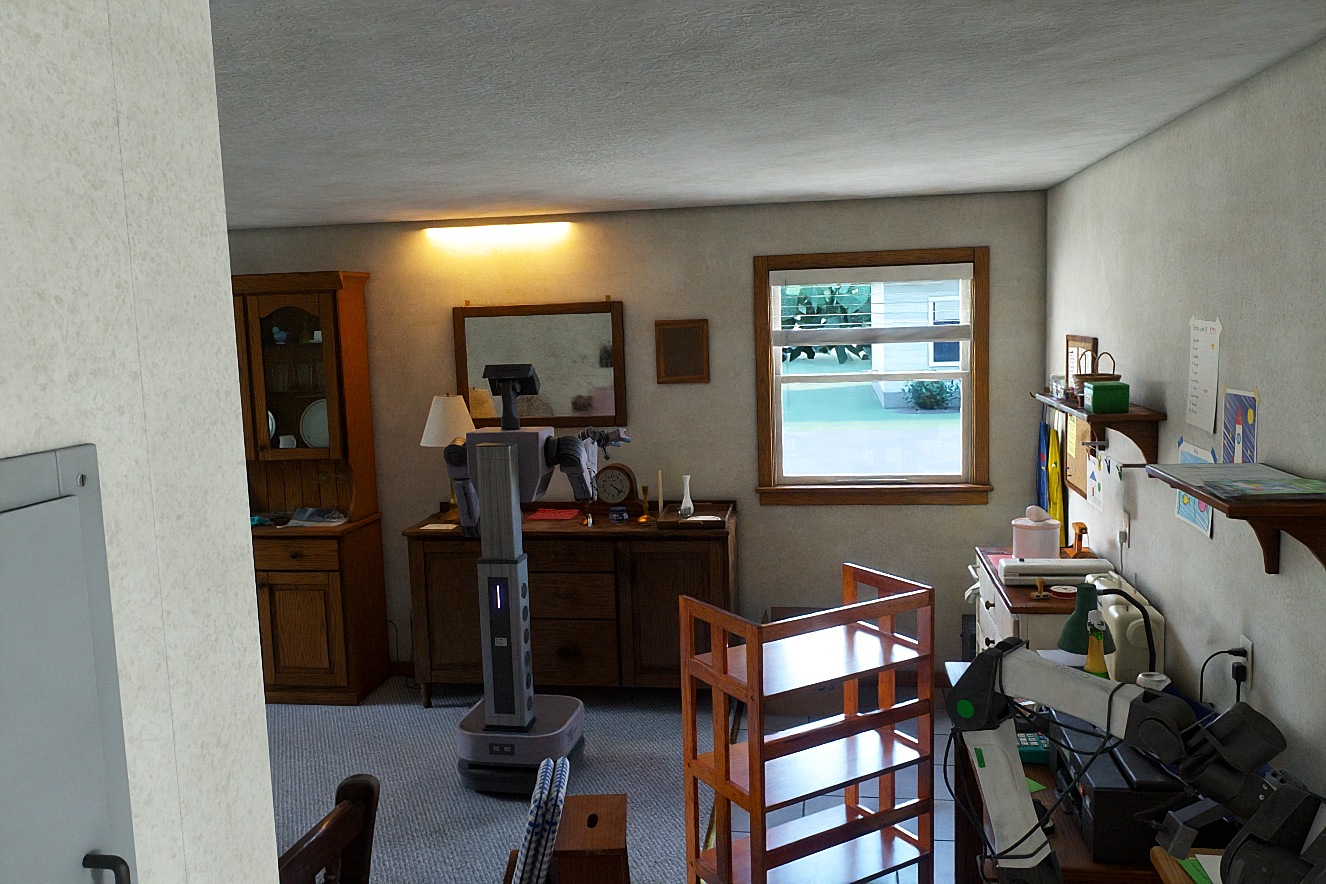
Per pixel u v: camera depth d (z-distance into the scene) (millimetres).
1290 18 1915
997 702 1516
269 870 848
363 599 5202
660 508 5068
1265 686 2403
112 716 658
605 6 1696
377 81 2169
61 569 610
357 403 5191
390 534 5436
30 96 607
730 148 3227
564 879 2980
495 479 3959
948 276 4819
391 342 5312
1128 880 2012
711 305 5045
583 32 1847
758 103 2537
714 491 5150
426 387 5312
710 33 1883
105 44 670
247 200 4137
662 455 5169
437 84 2216
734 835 3721
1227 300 2599
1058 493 4422
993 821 1524
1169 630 3091
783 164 3625
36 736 589
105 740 652
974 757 1531
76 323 641
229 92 2225
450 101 2393
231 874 795
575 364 5166
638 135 2935
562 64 2077
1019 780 1511
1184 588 2952
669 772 4247
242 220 4907
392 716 4951
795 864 3248
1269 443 2360
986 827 2398
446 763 4406
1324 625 2107
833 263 4920
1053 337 4656
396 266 5260
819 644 3330
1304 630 2198
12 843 571
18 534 578
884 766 3179
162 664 718
